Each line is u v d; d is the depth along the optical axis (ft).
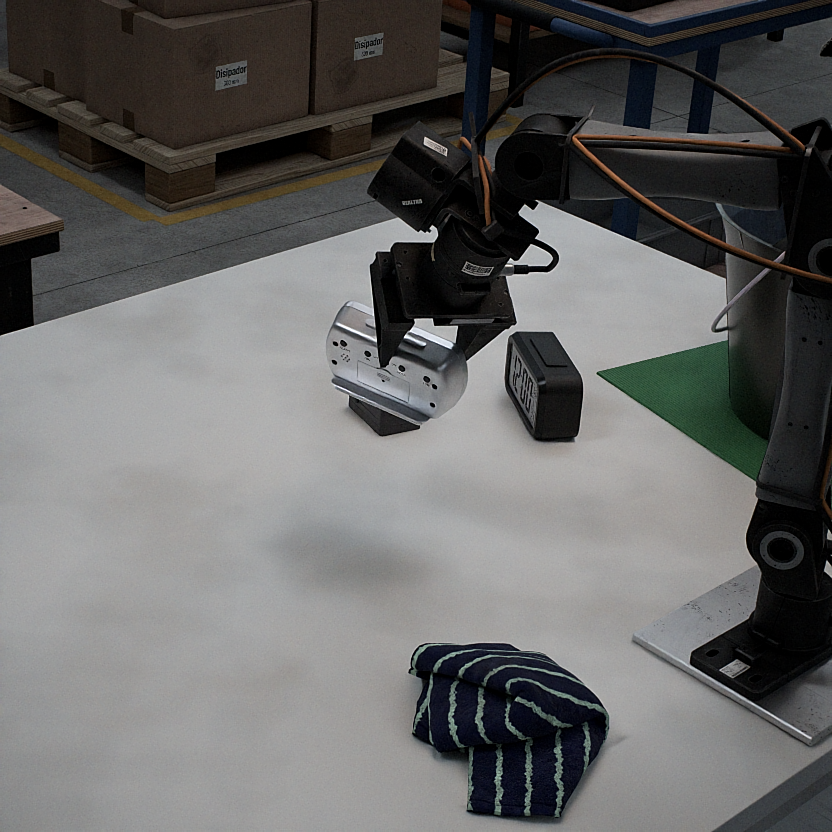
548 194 4.874
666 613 5.485
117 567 5.524
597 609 5.482
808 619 5.175
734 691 5.108
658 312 7.416
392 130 16.605
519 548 5.759
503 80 16.992
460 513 5.926
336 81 15.632
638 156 4.741
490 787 4.679
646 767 4.834
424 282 5.237
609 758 4.858
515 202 5.010
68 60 15.491
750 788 4.784
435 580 5.567
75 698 4.946
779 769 4.861
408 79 16.221
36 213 7.707
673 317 7.382
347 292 7.403
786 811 4.985
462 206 4.997
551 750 4.768
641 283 7.666
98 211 14.667
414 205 5.002
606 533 5.871
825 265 4.704
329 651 5.208
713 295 7.601
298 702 4.990
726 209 6.477
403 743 4.861
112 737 4.809
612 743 4.916
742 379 6.479
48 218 7.667
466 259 5.034
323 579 5.534
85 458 6.091
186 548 5.641
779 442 4.968
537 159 4.880
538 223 8.190
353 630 5.307
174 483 5.983
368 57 15.781
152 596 5.398
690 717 5.038
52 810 4.543
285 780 4.698
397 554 5.684
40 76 15.839
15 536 5.641
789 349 4.847
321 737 4.862
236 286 7.388
